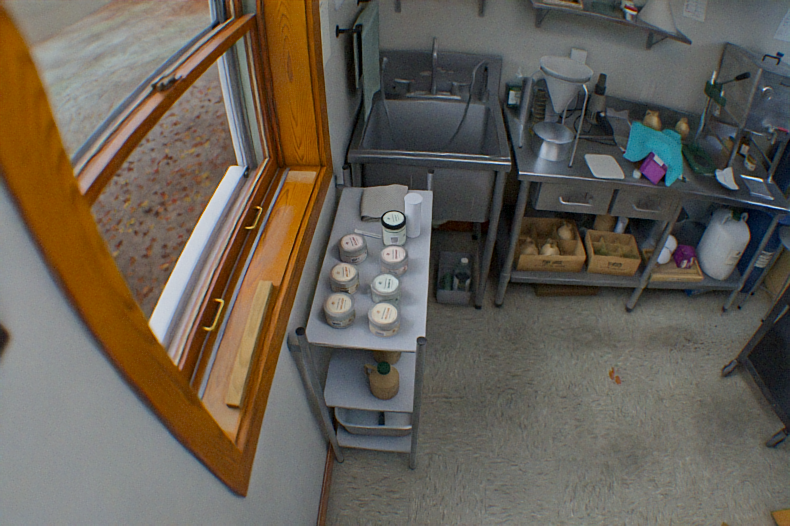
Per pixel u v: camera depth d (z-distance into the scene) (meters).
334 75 1.486
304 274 1.299
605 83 2.010
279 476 1.067
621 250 2.210
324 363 1.624
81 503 0.320
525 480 1.701
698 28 1.676
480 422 1.904
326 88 1.393
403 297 1.290
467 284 2.300
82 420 0.351
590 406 1.934
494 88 2.086
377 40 1.757
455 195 1.875
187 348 0.869
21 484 0.257
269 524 0.954
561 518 1.560
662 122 2.081
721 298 2.358
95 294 0.377
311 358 1.195
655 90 1.983
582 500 1.608
